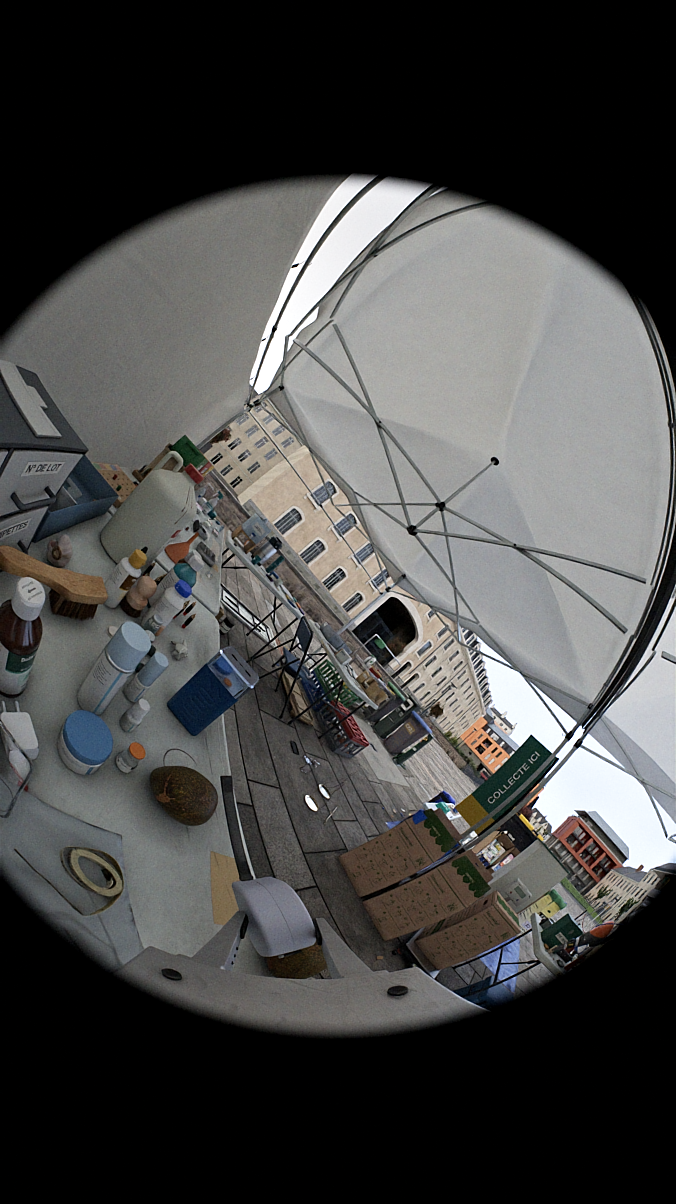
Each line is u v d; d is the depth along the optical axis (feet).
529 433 2.882
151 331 1.029
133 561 1.224
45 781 0.329
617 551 2.135
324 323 3.174
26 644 0.381
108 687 0.706
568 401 1.591
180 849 0.602
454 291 1.270
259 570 8.103
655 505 1.229
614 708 3.846
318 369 4.618
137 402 2.075
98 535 1.488
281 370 5.424
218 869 0.640
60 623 0.801
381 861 3.572
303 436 8.029
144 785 0.721
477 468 6.287
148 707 0.880
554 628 5.241
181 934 0.242
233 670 1.212
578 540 2.947
